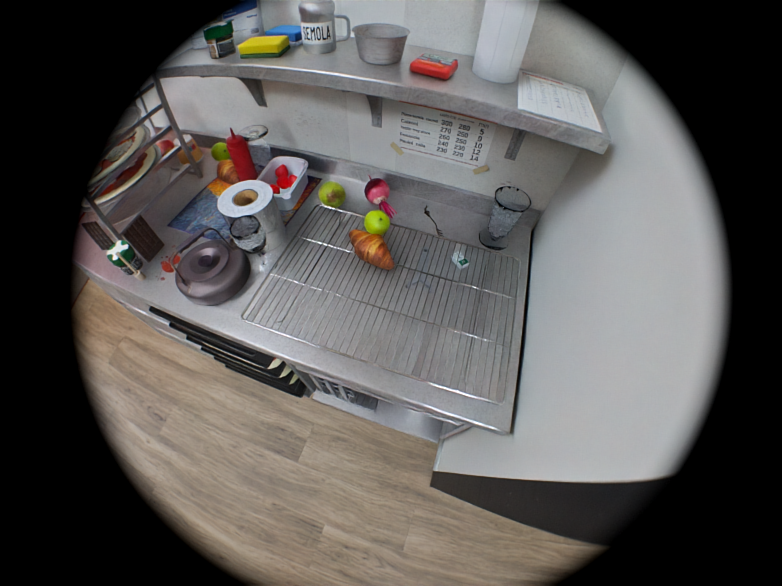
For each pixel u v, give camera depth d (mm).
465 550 1105
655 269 313
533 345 634
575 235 577
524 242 832
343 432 1339
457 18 524
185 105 895
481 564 1074
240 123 908
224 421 1317
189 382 1397
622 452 276
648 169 367
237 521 1097
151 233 691
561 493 348
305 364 605
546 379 520
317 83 501
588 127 435
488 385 605
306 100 781
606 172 501
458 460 934
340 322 660
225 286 641
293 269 730
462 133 732
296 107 807
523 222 857
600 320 405
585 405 376
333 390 1167
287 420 1348
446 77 477
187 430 1274
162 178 898
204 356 1477
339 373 599
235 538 1057
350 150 883
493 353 644
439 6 513
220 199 660
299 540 1087
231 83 788
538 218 872
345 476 1240
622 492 247
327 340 608
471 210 882
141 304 845
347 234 804
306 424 1345
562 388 453
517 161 748
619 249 403
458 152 780
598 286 437
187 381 1398
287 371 1048
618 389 320
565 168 717
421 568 1061
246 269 690
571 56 511
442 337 657
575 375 427
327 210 849
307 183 906
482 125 699
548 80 537
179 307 651
